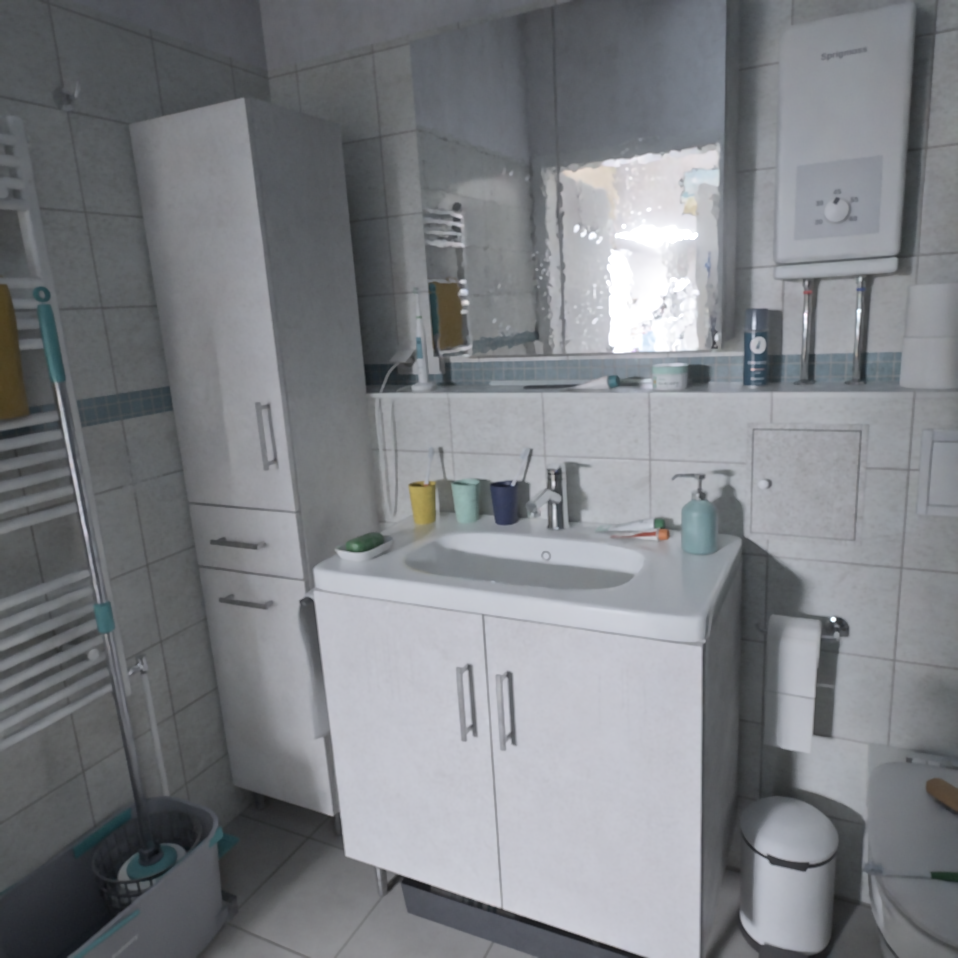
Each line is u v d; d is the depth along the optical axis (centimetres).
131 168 167.7
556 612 129.2
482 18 174.8
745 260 162.1
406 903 169.9
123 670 163.5
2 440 137.6
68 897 159.9
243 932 168.3
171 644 184.4
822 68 139.6
